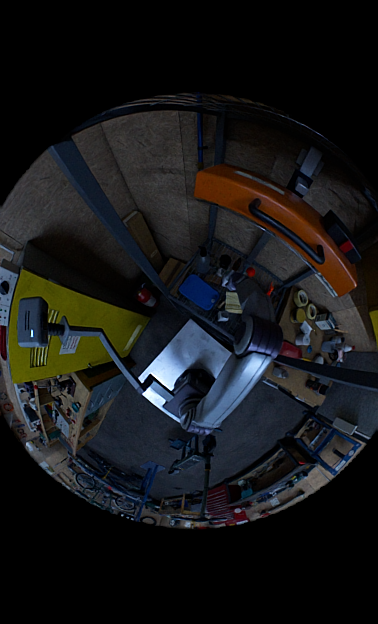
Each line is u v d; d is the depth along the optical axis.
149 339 1.500
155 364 0.630
